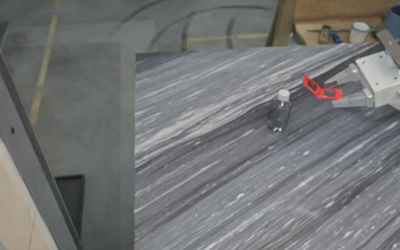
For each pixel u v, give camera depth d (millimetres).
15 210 632
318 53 1473
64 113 2500
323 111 1251
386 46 883
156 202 997
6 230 589
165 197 1008
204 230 946
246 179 1056
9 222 603
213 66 1399
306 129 1193
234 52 1462
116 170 2196
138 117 1209
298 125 1204
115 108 2546
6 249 583
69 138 2353
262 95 1297
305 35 2089
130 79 2754
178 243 920
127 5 3464
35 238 717
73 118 2471
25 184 685
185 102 1262
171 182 1042
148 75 1353
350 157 1120
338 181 1059
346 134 1183
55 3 3450
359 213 991
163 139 1148
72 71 2798
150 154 1107
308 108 1259
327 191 1036
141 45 3045
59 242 860
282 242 929
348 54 1474
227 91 1306
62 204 1028
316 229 956
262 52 1467
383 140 1170
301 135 1175
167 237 930
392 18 1970
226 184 1042
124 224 1962
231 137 1161
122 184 2131
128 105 2568
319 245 927
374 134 1186
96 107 2547
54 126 2418
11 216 613
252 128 1190
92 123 2445
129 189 2109
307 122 1214
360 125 1212
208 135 1164
